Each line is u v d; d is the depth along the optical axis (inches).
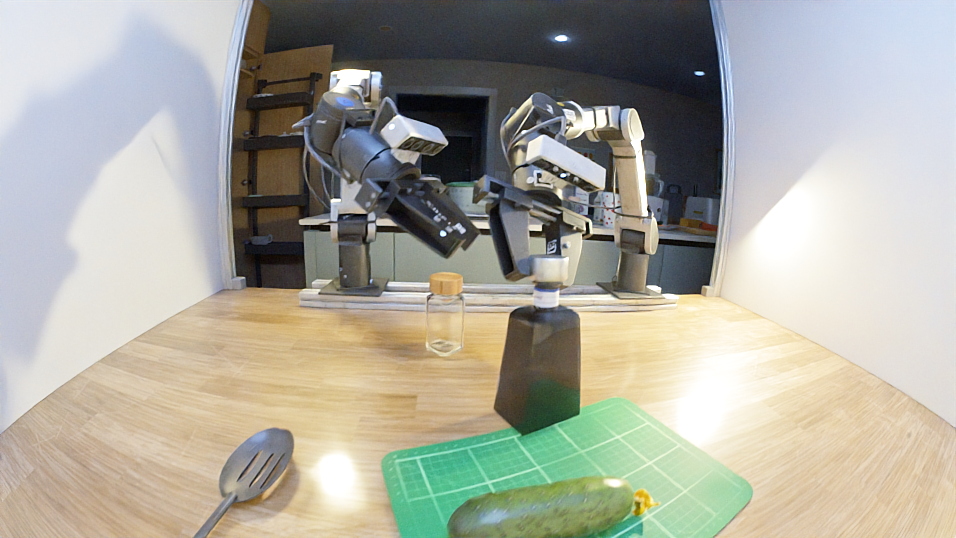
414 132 12.32
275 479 8.42
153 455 8.03
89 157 11.03
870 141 12.28
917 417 5.84
